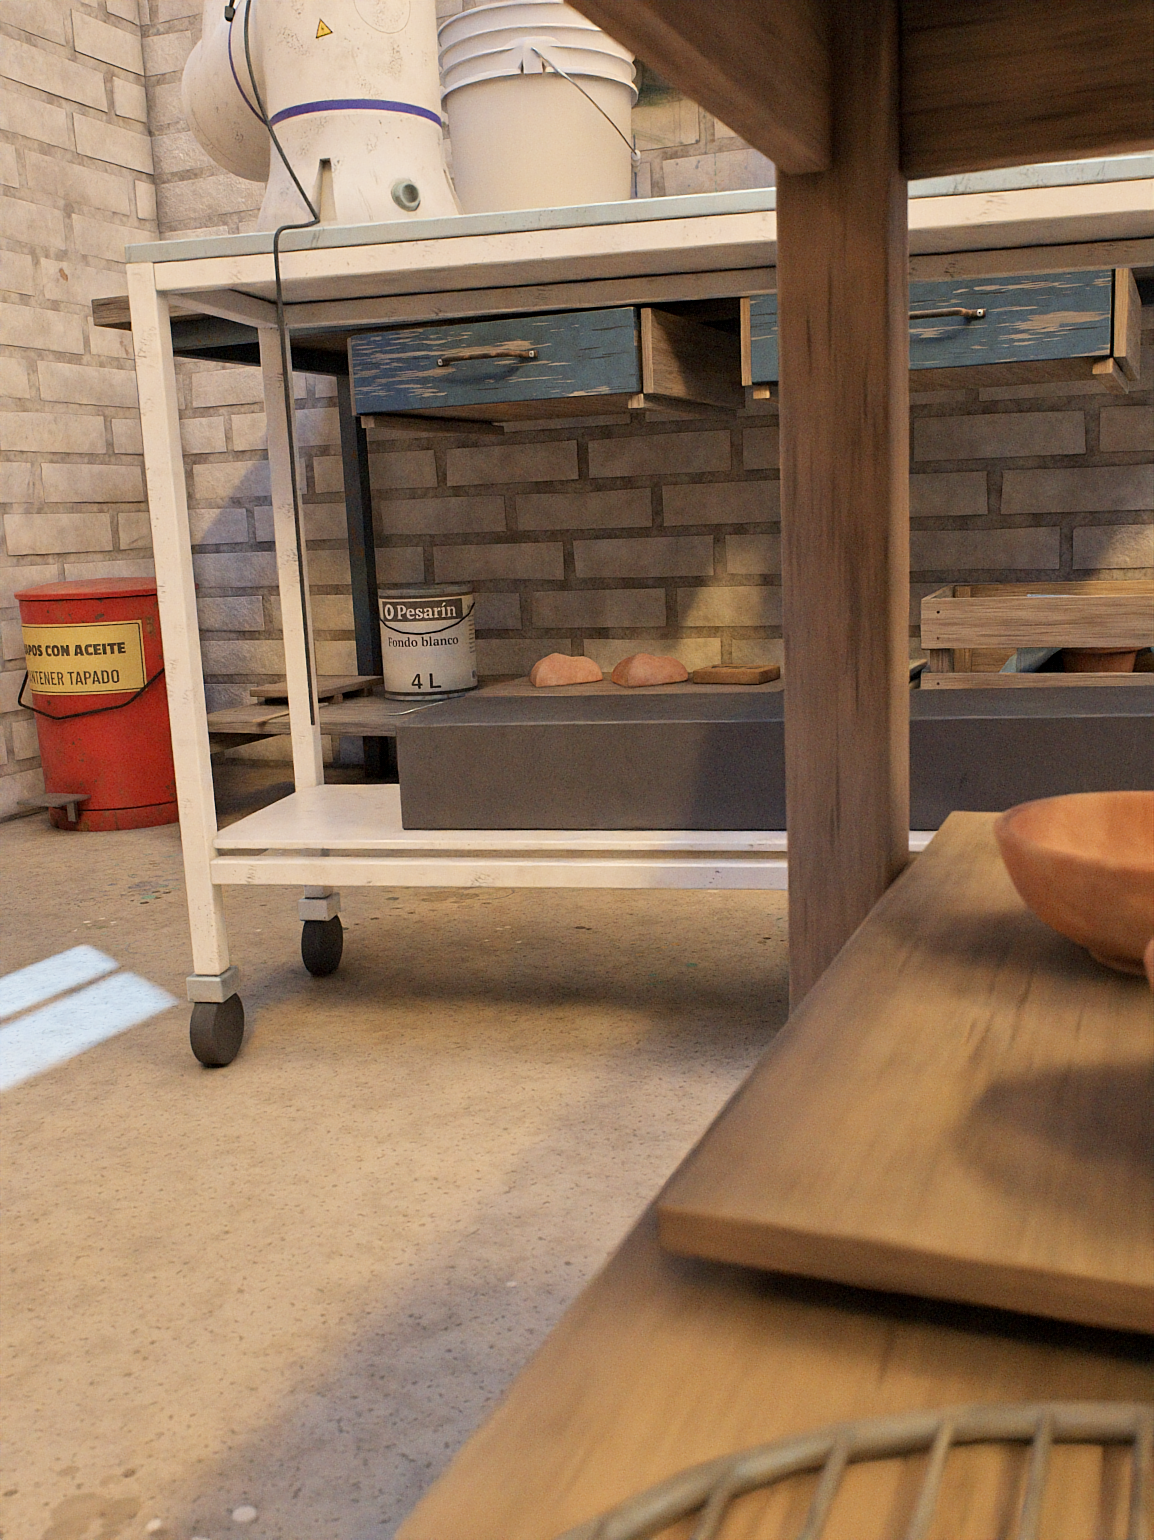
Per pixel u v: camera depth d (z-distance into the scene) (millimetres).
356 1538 728
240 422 2944
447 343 2023
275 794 2751
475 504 2776
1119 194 1079
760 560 2579
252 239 1214
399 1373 867
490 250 1178
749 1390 342
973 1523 295
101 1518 751
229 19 1354
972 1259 342
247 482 2966
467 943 1736
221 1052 1359
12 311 2573
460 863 1286
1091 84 709
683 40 523
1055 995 514
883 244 734
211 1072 1360
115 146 2803
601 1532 286
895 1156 394
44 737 2492
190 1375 875
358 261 1201
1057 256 1344
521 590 2775
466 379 2022
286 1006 1537
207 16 1420
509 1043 1401
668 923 1782
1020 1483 306
